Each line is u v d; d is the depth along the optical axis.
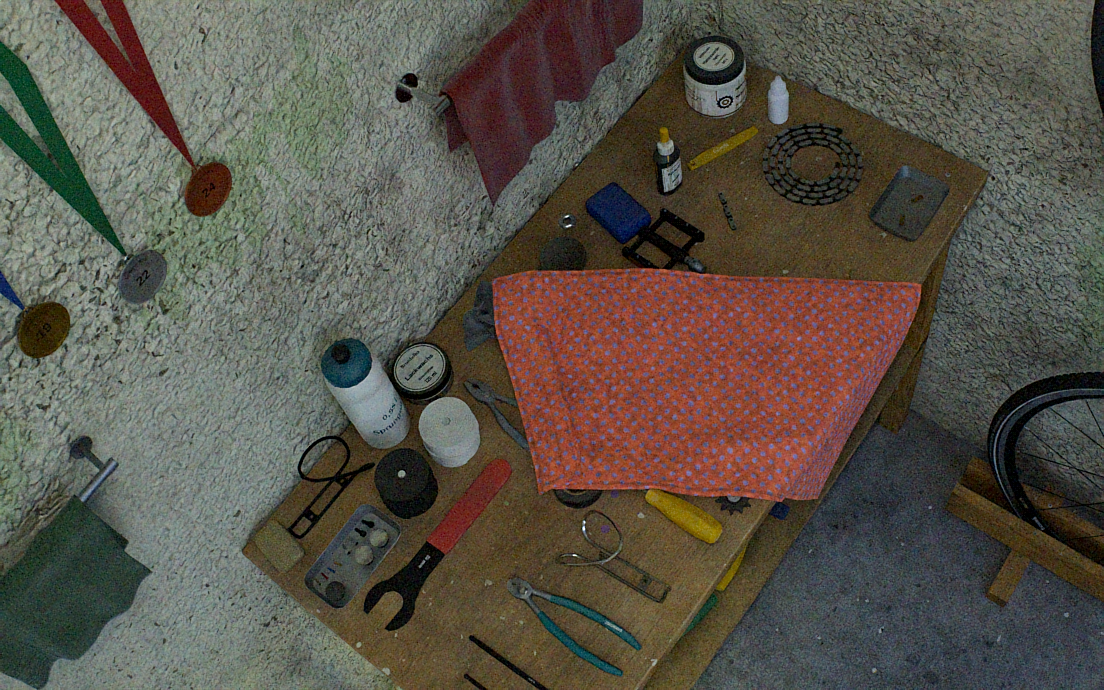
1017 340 1.869
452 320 1.587
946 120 1.581
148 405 1.178
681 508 1.356
